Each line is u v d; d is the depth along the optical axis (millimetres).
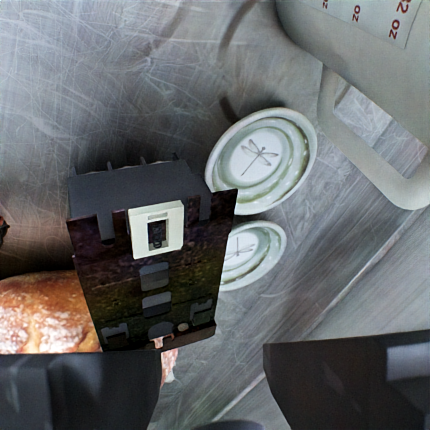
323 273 365
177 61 201
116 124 213
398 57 118
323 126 236
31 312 227
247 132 246
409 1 106
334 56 163
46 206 232
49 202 231
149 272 181
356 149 211
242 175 275
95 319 188
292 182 288
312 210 362
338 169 333
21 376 50
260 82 233
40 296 235
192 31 191
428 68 106
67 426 56
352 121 295
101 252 149
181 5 179
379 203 317
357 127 302
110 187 196
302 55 230
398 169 303
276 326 414
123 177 204
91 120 205
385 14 116
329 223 364
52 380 52
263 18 201
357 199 338
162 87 208
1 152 194
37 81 176
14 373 50
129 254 156
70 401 58
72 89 187
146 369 102
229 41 203
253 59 219
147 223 157
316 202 356
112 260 162
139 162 239
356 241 335
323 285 363
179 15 182
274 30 210
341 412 69
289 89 246
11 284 236
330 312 379
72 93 189
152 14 176
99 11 165
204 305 227
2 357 54
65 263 275
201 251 184
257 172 279
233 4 189
